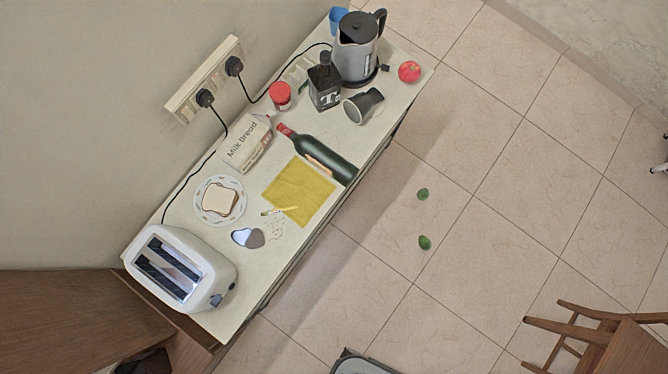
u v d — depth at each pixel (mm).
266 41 1065
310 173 1157
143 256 935
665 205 1996
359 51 1044
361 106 1114
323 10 1255
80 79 592
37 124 567
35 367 513
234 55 914
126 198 955
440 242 1935
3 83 467
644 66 1845
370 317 1851
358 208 1966
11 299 611
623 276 1906
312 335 1829
